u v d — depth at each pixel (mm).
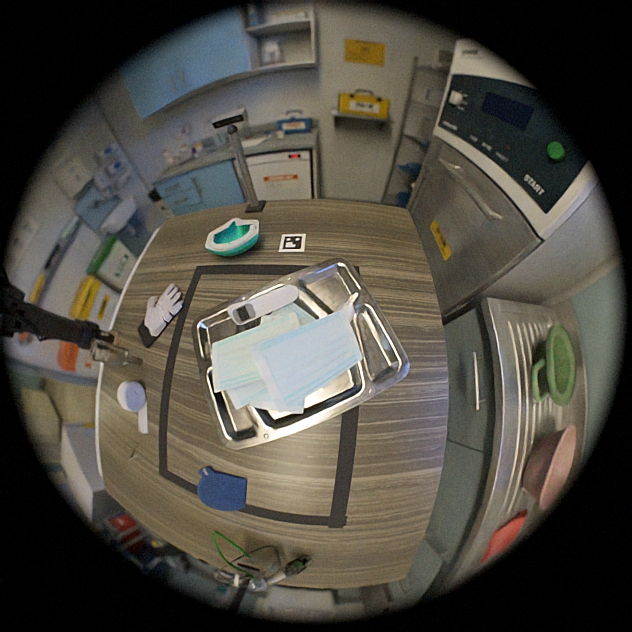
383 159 1216
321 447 254
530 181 125
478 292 410
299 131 904
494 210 267
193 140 960
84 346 204
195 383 301
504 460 166
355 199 1717
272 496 210
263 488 217
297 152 852
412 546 119
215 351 284
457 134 284
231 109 771
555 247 143
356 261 403
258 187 1106
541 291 302
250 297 355
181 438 250
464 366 429
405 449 240
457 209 422
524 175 134
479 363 364
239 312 302
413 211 744
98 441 194
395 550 122
